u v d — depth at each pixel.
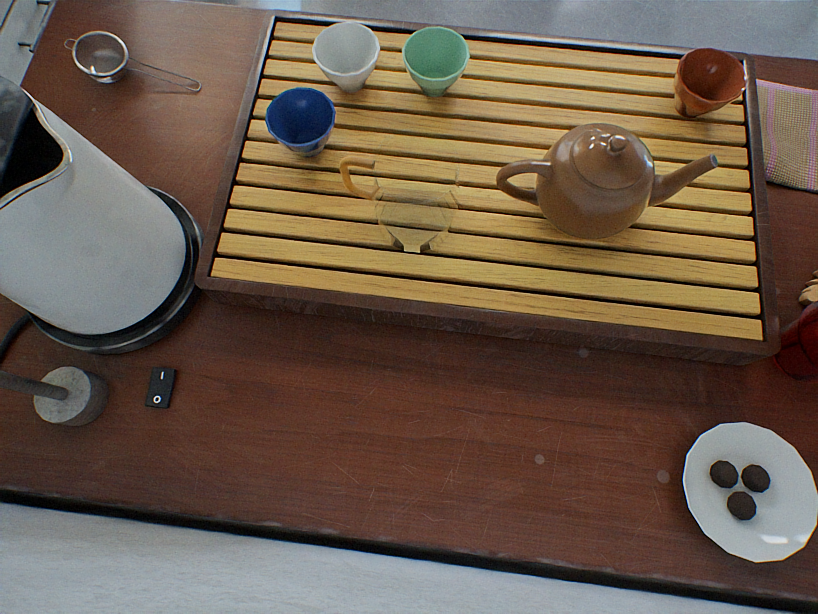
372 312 0.491
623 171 0.422
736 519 0.464
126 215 0.424
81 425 0.497
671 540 0.463
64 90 0.618
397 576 0.381
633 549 0.461
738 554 0.439
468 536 0.465
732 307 0.481
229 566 0.339
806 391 0.503
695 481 0.465
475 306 0.484
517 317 0.476
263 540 0.467
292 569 0.356
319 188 0.523
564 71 0.565
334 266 0.501
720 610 0.419
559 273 0.493
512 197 0.487
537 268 0.495
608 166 0.422
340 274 0.494
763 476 0.463
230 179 0.522
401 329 0.525
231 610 0.244
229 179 0.522
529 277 0.492
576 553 0.460
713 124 0.543
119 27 0.647
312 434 0.493
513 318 0.475
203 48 0.636
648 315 0.480
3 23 1.195
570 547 0.462
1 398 0.506
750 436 0.474
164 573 0.298
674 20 1.564
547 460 0.485
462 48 0.528
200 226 0.562
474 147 0.536
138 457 0.488
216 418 0.499
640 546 0.462
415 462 0.485
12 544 0.321
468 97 0.561
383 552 0.490
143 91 0.617
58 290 0.413
